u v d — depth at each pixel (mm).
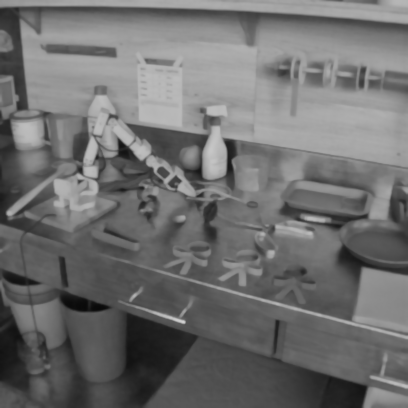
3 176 1482
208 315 1053
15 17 1722
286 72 1361
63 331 1738
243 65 1406
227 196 1359
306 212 1293
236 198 1353
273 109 1419
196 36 1432
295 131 1416
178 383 1590
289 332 980
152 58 1519
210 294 989
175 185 1269
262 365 1674
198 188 1385
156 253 1088
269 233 1183
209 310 1047
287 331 981
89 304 1657
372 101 1291
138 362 1686
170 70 1509
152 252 1092
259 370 1651
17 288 1573
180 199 1352
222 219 1247
